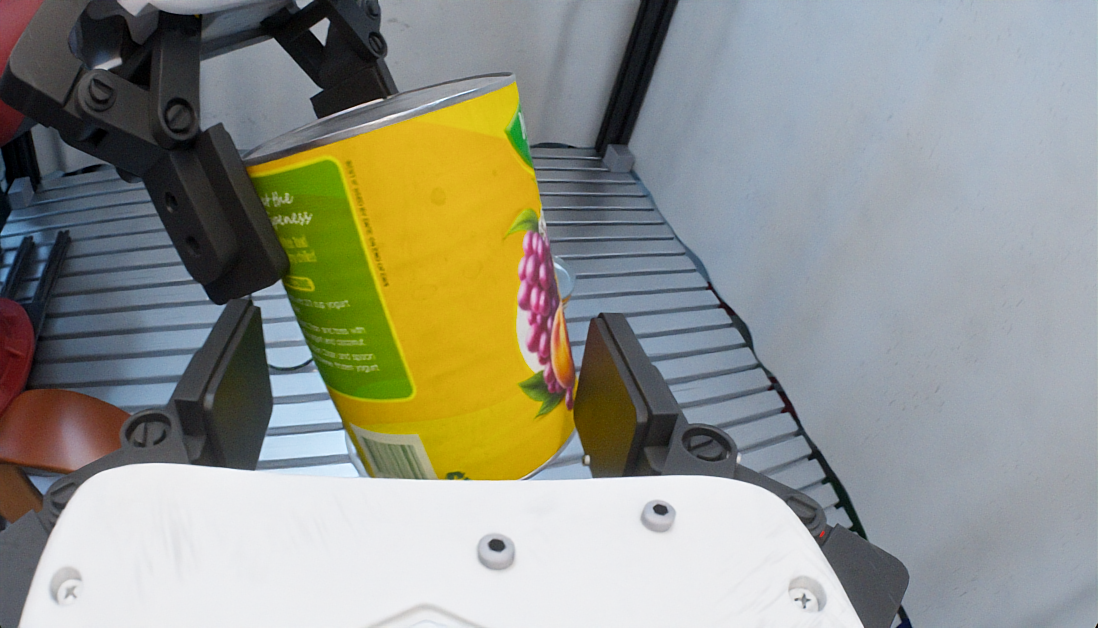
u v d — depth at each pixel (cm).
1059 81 30.1
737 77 72.6
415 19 75.7
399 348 12.9
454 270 12.6
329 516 5.5
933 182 47.4
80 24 8.9
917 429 51.0
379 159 11.1
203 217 11.1
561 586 5.2
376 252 11.9
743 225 76.1
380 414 14.0
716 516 6.3
